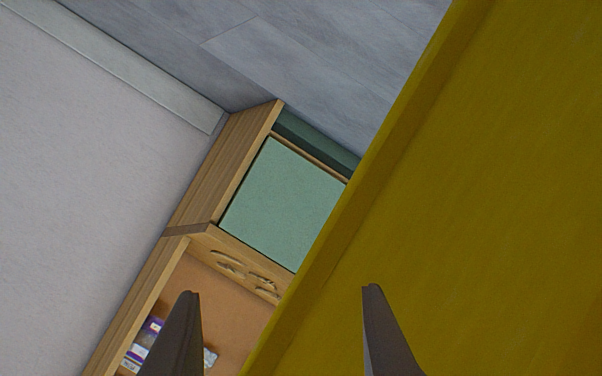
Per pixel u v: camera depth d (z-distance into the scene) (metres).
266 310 4.342
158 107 4.271
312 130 4.049
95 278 4.186
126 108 4.240
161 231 4.257
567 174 0.928
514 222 0.972
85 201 4.187
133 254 4.226
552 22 1.183
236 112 4.287
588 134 0.936
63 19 4.179
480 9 1.445
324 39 3.386
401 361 0.230
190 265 4.272
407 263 1.167
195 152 4.302
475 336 0.912
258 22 3.502
